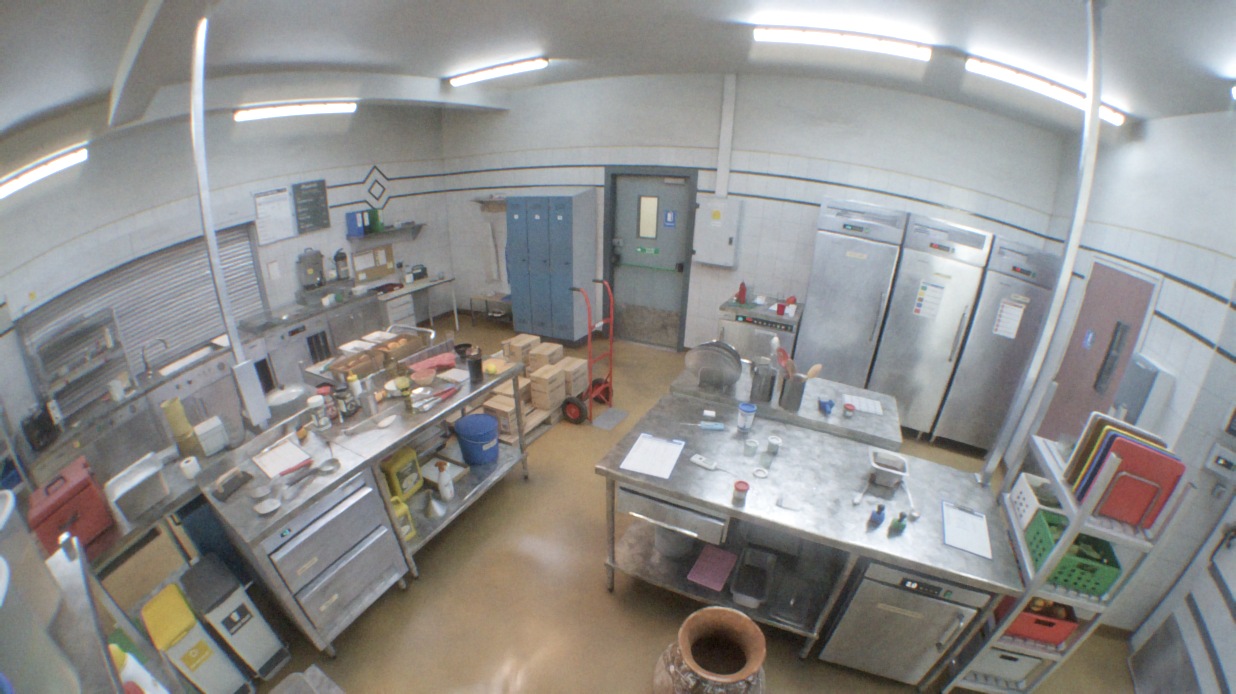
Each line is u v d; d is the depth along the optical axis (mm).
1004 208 3139
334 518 1631
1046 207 2923
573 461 3374
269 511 1428
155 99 1339
